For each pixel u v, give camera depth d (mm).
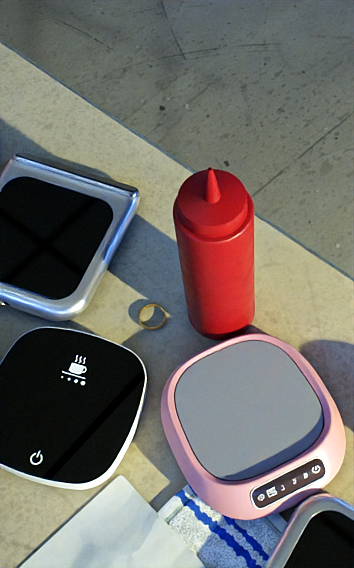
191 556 675
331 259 1843
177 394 721
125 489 705
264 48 2121
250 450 695
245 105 2041
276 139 1993
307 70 2085
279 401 715
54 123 882
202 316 731
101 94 2066
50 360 742
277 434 701
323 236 1870
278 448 695
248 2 2192
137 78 2087
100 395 726
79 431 712
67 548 686
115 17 2179
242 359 735
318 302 780
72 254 785
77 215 804
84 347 746
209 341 765
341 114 2021
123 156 861
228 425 706
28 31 2163
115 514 696
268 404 714
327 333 766
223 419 709
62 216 804
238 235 629
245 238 641
